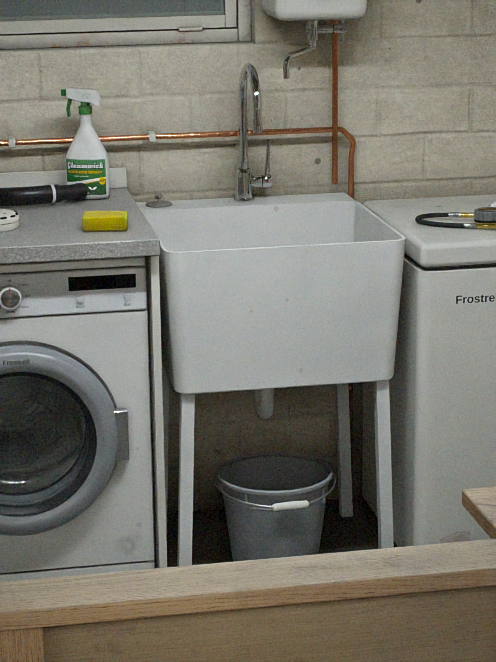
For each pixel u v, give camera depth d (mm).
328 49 4242
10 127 4144
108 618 1605
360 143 4323
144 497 3848
